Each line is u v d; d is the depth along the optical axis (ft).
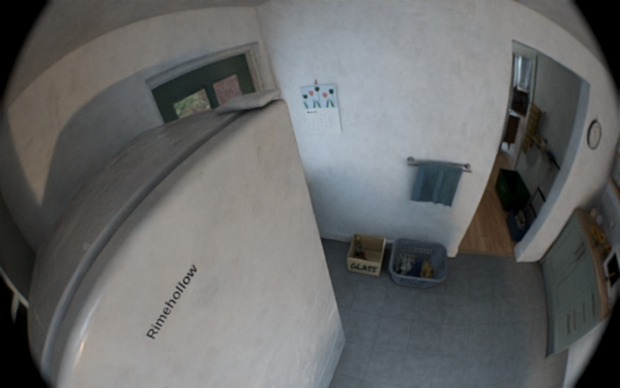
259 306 0.920
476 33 2.051
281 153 0.994
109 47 1.105
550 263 3.210
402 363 3.872
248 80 4.101
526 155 5.605
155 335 0.391
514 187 6.641
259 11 3.284
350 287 6.058
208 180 0.603
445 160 4.050
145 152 0.901
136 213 0.446
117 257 0.332
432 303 4.915
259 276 0.911
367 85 3.753
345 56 3.506
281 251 1.089
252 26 3.339
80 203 0.725
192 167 0.571
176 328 0.470
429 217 5.280
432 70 2.987
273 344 1.072
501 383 1.982
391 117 4.001
